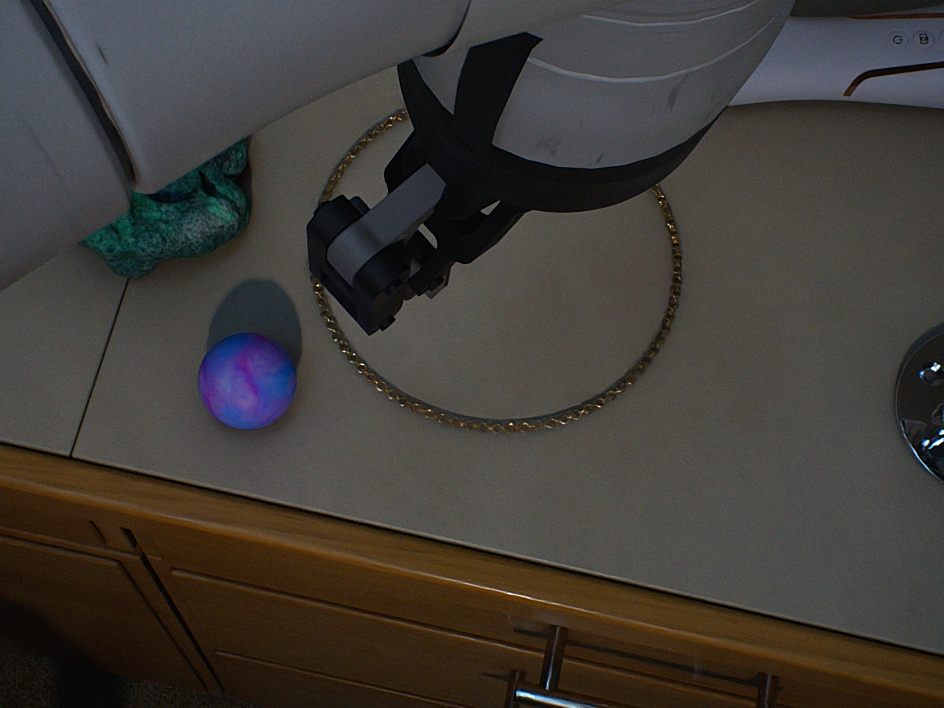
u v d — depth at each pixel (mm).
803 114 615
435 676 874
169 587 797
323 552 533
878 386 573
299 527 534
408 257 353
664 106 251
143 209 535
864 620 540
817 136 611
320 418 550
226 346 523
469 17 109
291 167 586
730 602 538
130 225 531
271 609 769
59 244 104
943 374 573
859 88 599
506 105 257
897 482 560
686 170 600
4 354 548
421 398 556
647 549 542
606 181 297
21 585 879
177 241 536
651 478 552
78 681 1375
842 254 593
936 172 610
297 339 560
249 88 100
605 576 538
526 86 247
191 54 92
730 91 262
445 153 316
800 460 560
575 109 250
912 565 549
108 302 559
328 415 550
